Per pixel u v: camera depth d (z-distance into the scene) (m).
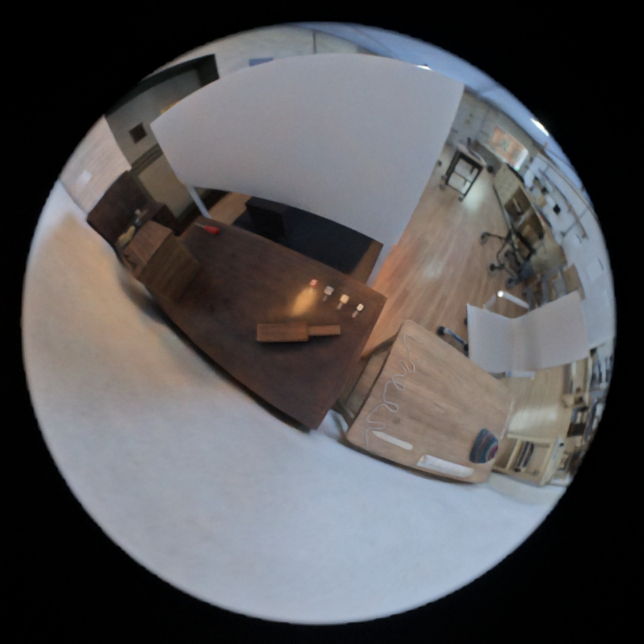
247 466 0.191
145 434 0.111
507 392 0.520
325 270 0.572
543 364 0.518
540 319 0.593
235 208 1.828
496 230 1.836
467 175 1.583
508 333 0.864
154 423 0.138
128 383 0.149
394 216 0.461
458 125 2.287
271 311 0.535
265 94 0.207
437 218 1.782
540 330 0.587
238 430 0.275
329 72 0.122
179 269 0.500
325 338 0.511
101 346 0.139
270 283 0.562
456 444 0.482
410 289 1.487
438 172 2.232
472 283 1.517
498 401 0.513
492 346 0.845
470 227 1.783
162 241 0.383
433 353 0.591
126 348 0.205
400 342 0.605
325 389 0.472
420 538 0.109
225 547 0.050
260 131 0.348
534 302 1.242
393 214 0.457
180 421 0.183
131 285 0.522
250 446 0.248
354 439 0.517
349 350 0.501
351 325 0.521
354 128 0.265
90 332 0.126
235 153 0.463
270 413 0.470
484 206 2.023
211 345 0.507
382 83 0.119
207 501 0.093
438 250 1.625
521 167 1.672
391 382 0.567
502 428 0.470
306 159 0.414
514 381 1.190
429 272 1.541
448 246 1.649
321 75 0.135
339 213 0.570
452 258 1.601
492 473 0.815
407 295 1.471
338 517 0.154
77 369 0.067
